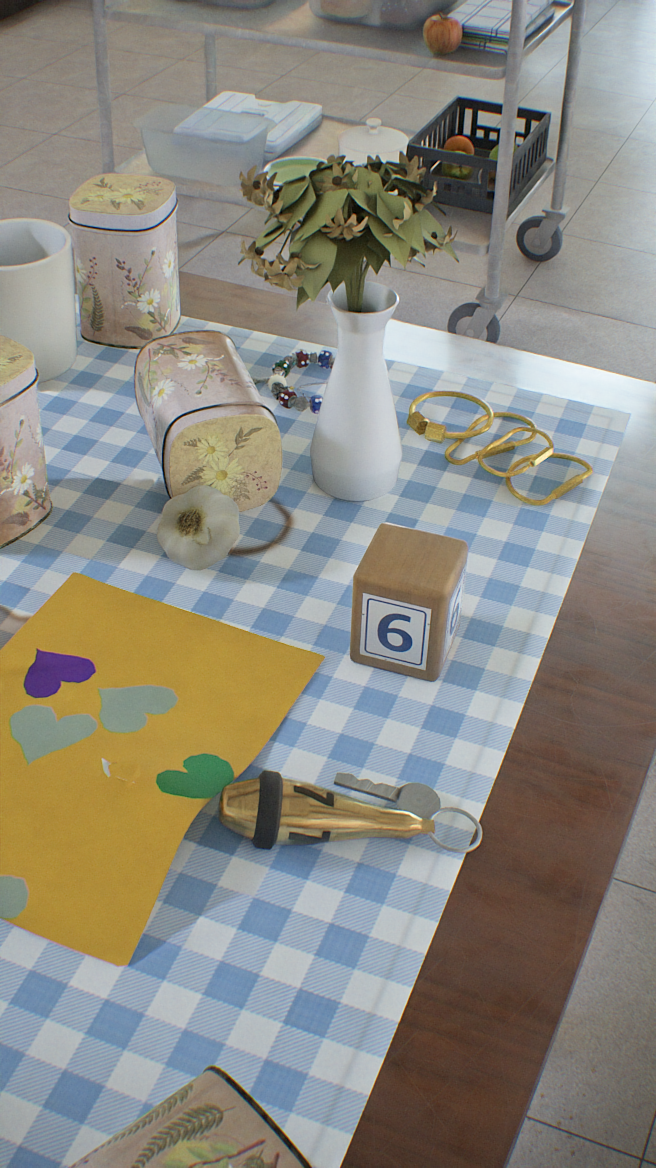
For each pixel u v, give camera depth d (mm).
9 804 622
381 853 612
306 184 715
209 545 752
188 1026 537
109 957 560
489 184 2469
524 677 706
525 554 788
